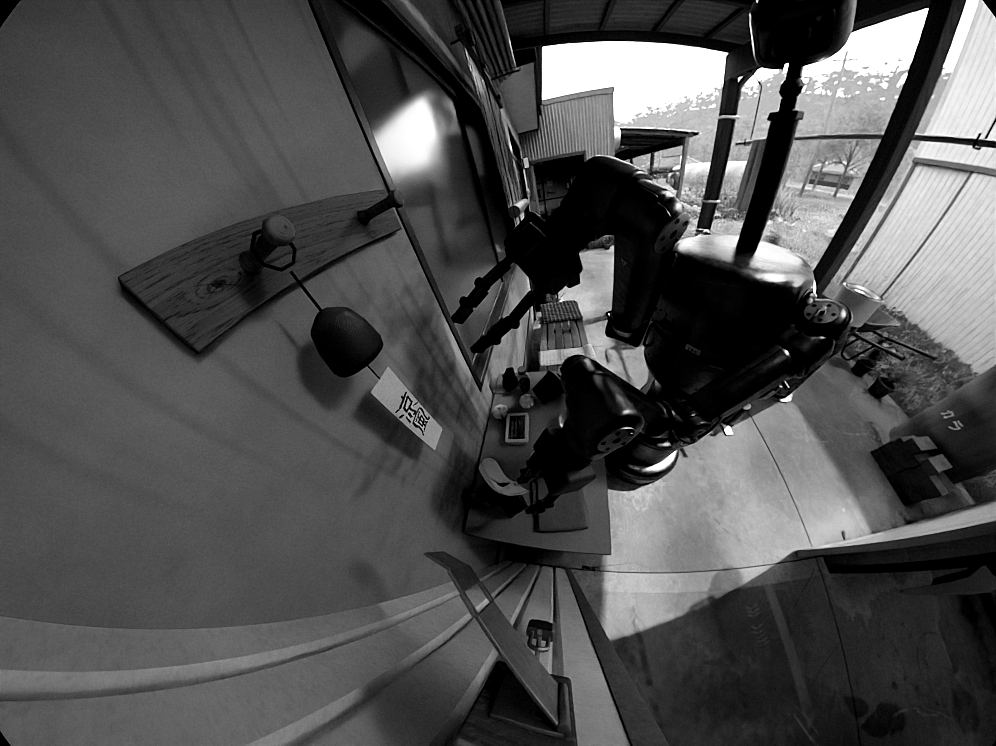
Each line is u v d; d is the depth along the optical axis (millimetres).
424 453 387
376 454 273
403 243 326
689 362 481
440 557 128
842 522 463
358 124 190
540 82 1645
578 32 663
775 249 284
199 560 72
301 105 116
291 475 159
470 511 537
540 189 8206
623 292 276
